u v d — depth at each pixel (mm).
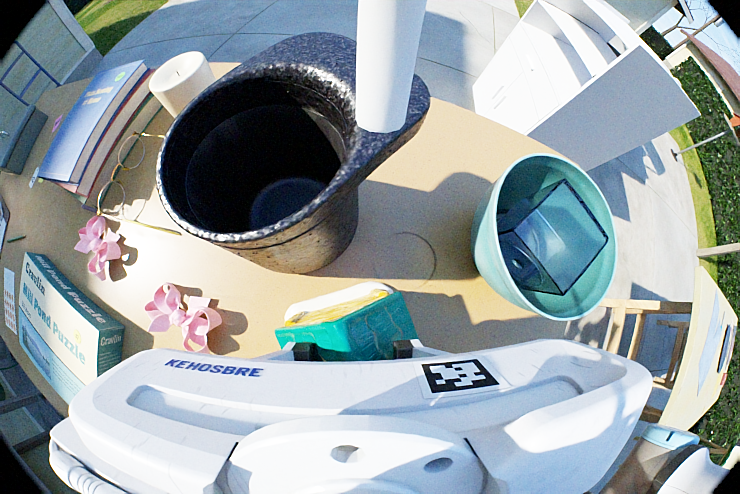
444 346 263
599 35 495
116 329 195
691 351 342
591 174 1276
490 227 180
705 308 375
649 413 498
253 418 56
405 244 273
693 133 2133
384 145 103
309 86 113
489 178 299
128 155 240
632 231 1283
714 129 1511
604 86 391
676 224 1468
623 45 510
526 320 280
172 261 236
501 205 273
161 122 253
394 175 282
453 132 302
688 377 329
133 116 215
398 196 279
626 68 296
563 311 193
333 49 106
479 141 306
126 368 61
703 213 1770
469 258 280
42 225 194
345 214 149
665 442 83
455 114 308
